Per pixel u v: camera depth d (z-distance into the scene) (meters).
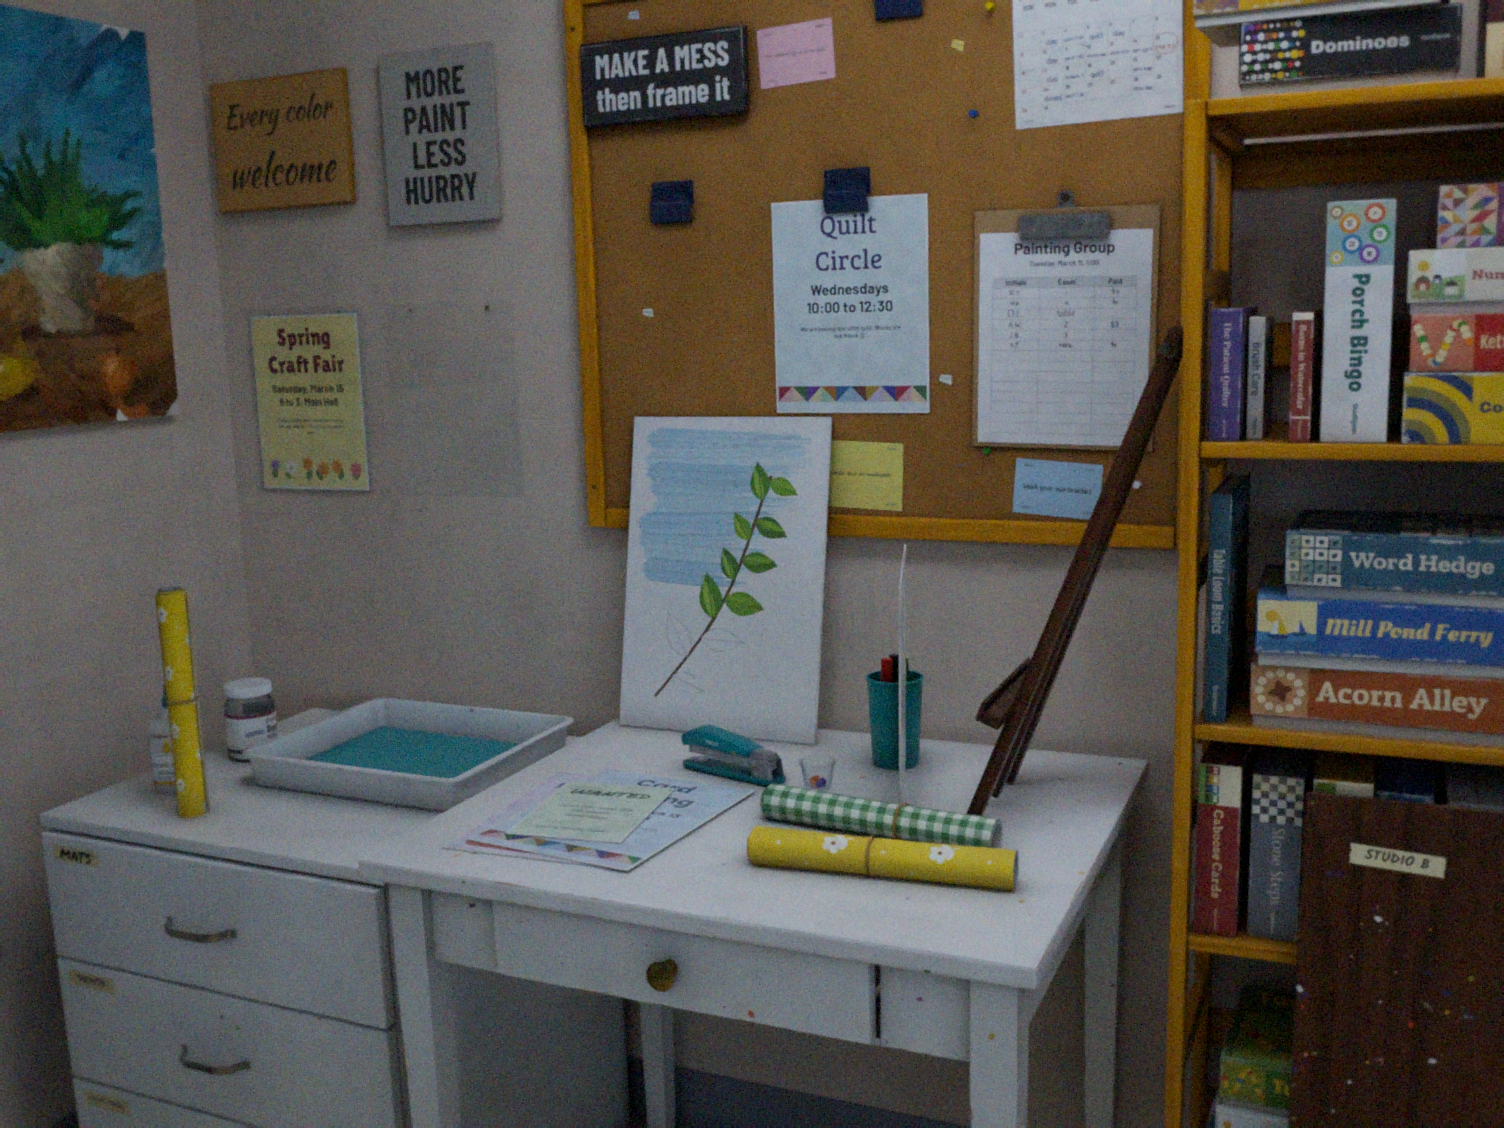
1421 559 1.413
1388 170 1.590
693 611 2.006
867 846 1.468
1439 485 1.653
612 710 2.175
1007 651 1.903
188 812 1.865
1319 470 1.705
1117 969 1.823
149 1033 1.871
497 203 2.088
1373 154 1.593
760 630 1.964
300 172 2.224
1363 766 1.524
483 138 2.079
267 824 1.834
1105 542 1.610
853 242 1.878
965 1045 1.346
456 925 1.577
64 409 2.062
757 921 1.379
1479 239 1.360
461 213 2.116
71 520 2.106
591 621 2.163
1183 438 1.474
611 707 2.175
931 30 1.790
